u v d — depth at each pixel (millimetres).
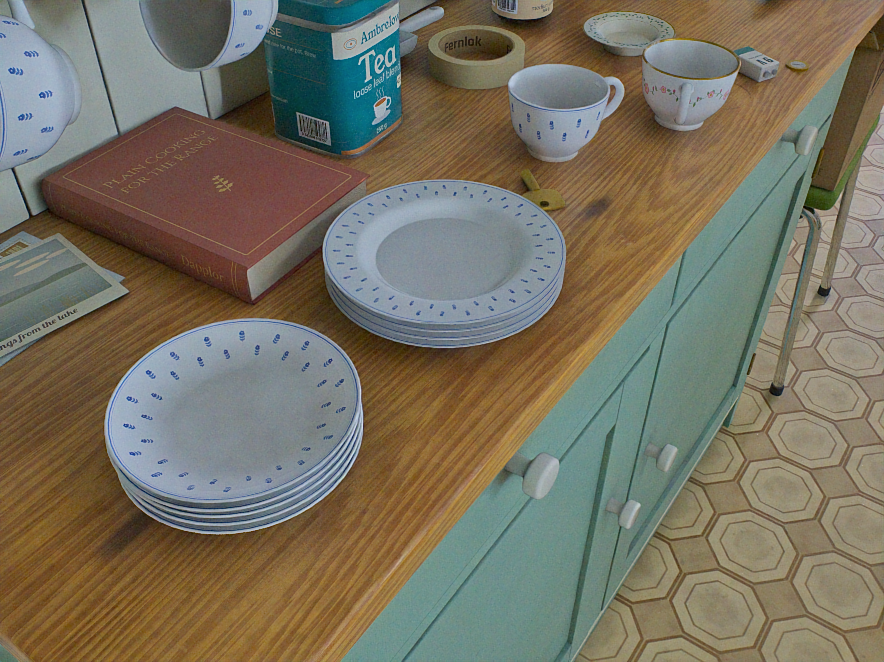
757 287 1367
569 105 798
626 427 943
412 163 772
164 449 480
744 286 1264
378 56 750
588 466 903
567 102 798
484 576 720
